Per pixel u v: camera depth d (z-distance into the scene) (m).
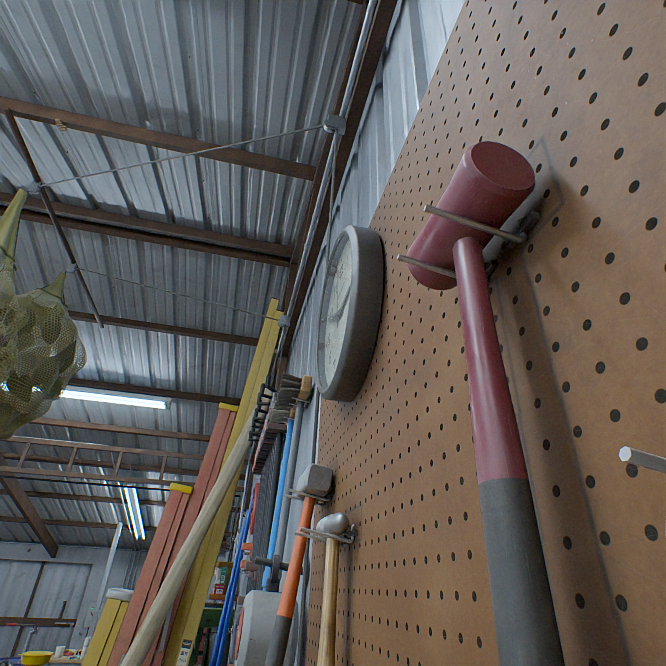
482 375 0.252
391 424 0.508
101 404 5.675
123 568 9.250
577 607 0.210
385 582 0.452
